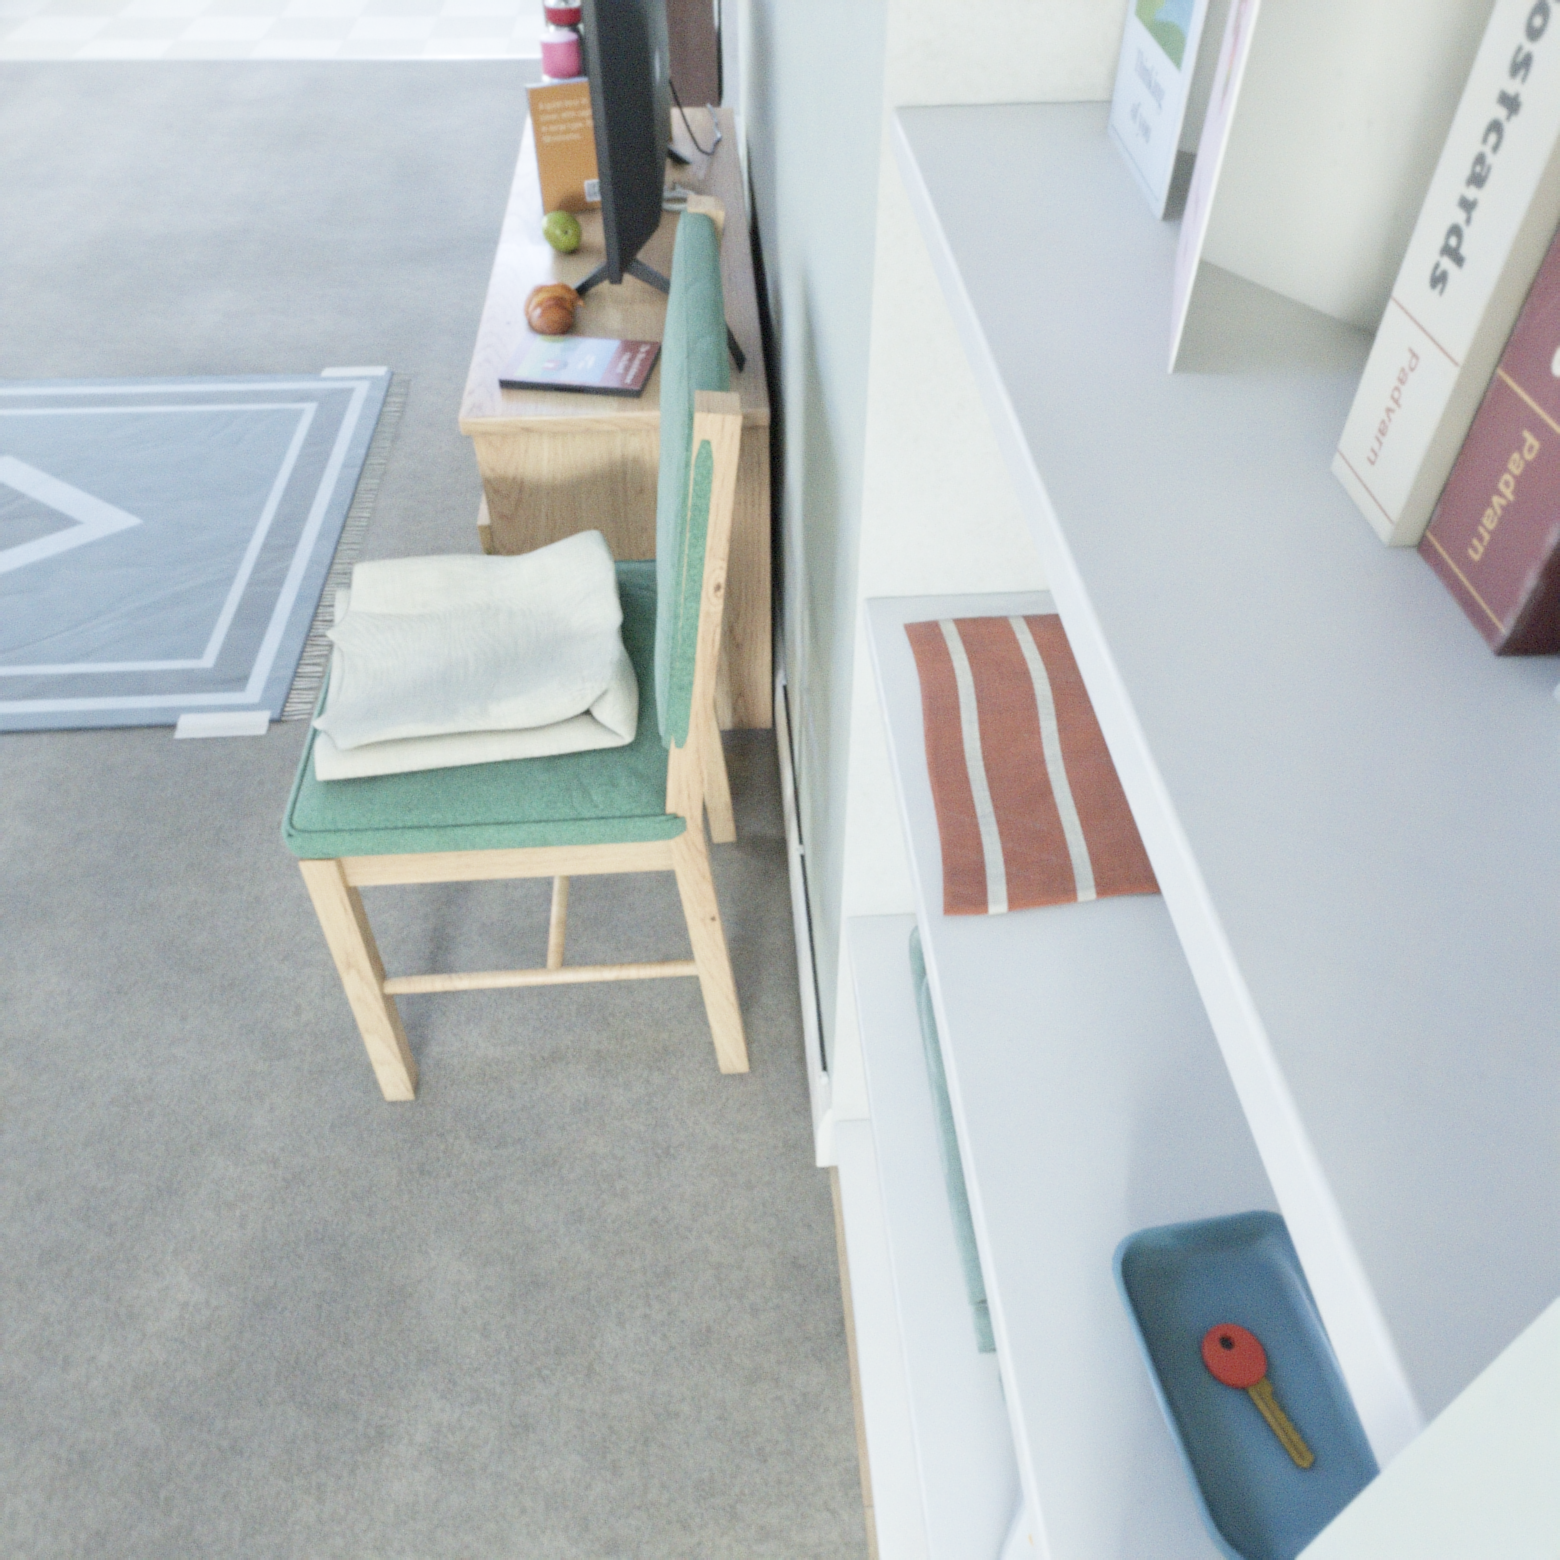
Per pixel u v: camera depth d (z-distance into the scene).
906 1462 1.156
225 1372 1.311
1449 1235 0.226
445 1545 1.199
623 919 1.737
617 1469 1.244
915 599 0.896
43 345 2.964
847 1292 1.368
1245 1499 0.481
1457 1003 0.261
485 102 4.240
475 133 4.024
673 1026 1.611
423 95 4.288
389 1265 1.390
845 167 0.852
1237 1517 0.476
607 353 1.691
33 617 2.214
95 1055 1.583
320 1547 1.199
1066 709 0.808
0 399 2.768
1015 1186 0.575
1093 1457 0.495
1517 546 0.330
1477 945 0.272
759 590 1.826
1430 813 0.300
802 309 1.270
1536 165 0.305
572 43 2.021
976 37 0.653
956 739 0.785
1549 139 0.301
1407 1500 0.199
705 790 1.759
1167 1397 0.491
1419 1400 0.206
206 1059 1.578
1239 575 0.369
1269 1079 0.251
